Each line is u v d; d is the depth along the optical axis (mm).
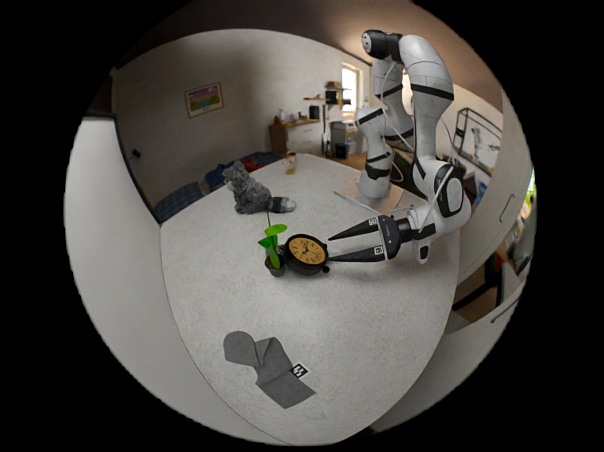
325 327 284
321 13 572
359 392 122
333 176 823
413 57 109
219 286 373
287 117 2248
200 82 1061
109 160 172
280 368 194
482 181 1797
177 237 528
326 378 174
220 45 837
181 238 523
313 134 2186
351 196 647
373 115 426
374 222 348
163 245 488
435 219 228
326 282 381
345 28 911
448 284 279
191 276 390
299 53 1584
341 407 91
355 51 1839
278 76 1692
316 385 160
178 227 578
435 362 131
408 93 2528
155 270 335
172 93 888
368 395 106
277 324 296
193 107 1198
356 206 615
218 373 162
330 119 2946
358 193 661
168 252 460
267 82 1657
